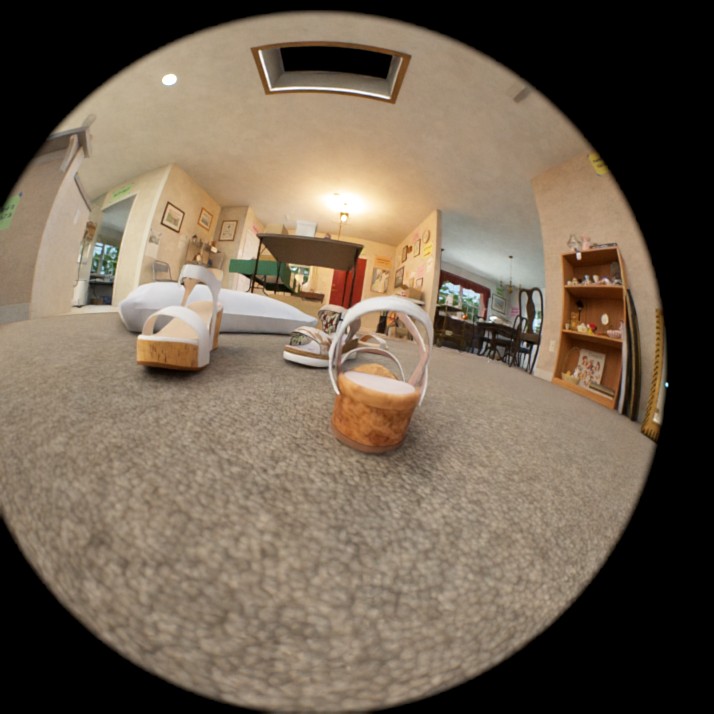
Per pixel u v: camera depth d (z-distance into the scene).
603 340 0.527
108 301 4.388
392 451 0.127
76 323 0.415
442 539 0.057
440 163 1.692
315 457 0.113
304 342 0.415
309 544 0.058
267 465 0.099
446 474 0.103
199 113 1.034
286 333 0.818
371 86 0.829
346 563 0.051
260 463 0.100
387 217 3.778
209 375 0.217
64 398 0.084
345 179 2.718
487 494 0.080
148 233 2.212
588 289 0.632
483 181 1.622
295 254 1.921
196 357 0.203
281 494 0.081
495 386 0.431
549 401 0.343
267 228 1.489
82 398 0.096
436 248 3.046
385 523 0.070
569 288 0.855
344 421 0.127
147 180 1.978
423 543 0.057
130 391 0.135
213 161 2.180
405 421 0.118
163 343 0.161
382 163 2.102
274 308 0.758
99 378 0.136
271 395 0.195
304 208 4.008
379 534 0.064
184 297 0.290
